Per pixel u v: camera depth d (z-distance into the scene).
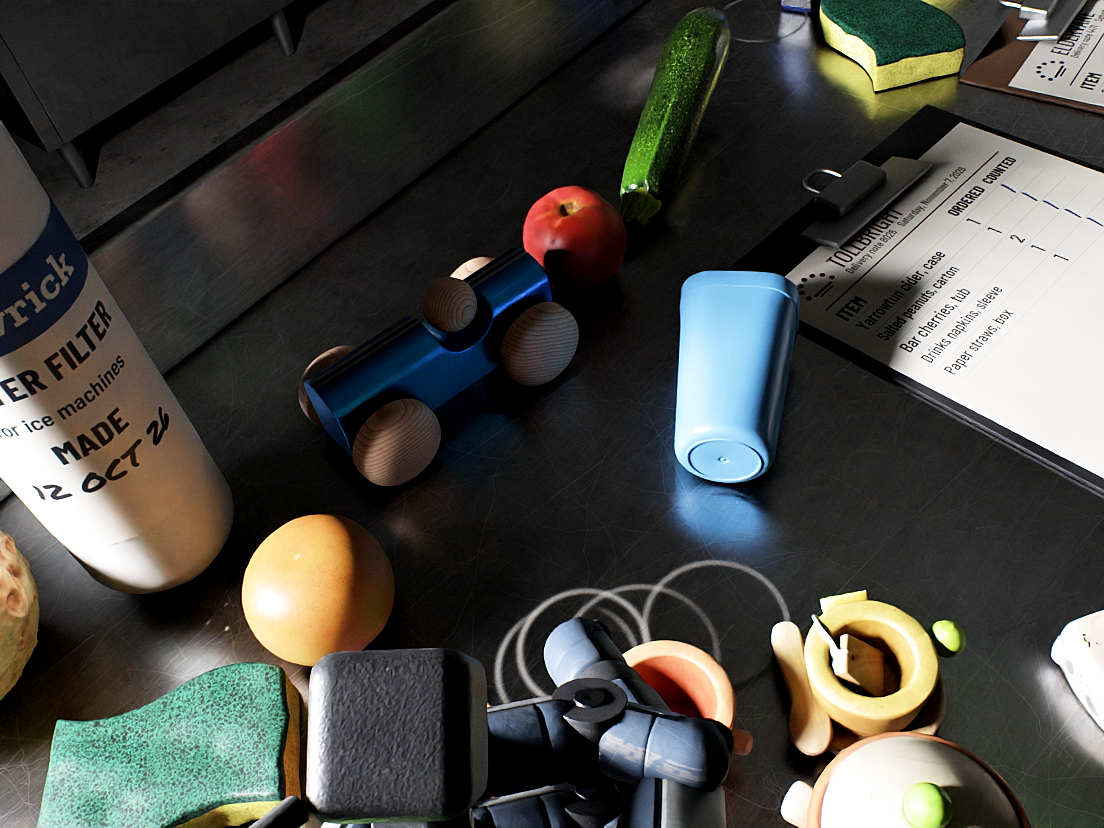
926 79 0.744
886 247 0.631
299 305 0.678
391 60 0.682
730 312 0.535
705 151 0.725
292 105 0.649
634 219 0.661
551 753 0.208
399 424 0.534
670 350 0.605
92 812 0.441
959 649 0.429
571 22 0.806
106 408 0.435
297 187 0.667
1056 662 0.447
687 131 0.681
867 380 0.570
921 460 0.531
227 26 2.483
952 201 0.650
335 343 0.649
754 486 0.535
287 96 2.594
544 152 0.750
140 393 0.452
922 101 0.728
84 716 0.501
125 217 0.595
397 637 0.506
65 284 0.402
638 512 0.534
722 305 0.538
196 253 0.629
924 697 0.412
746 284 0.542
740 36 0.815
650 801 0.200
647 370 0.598
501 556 0.528
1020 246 0.616
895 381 0.565
